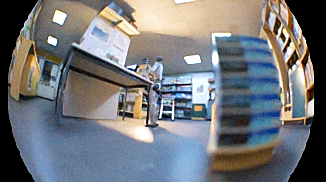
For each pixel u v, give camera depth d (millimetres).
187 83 4896
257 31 1461
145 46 3428
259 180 97
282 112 754
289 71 453
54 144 248
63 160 189
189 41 2936
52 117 662
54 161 134
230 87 360
